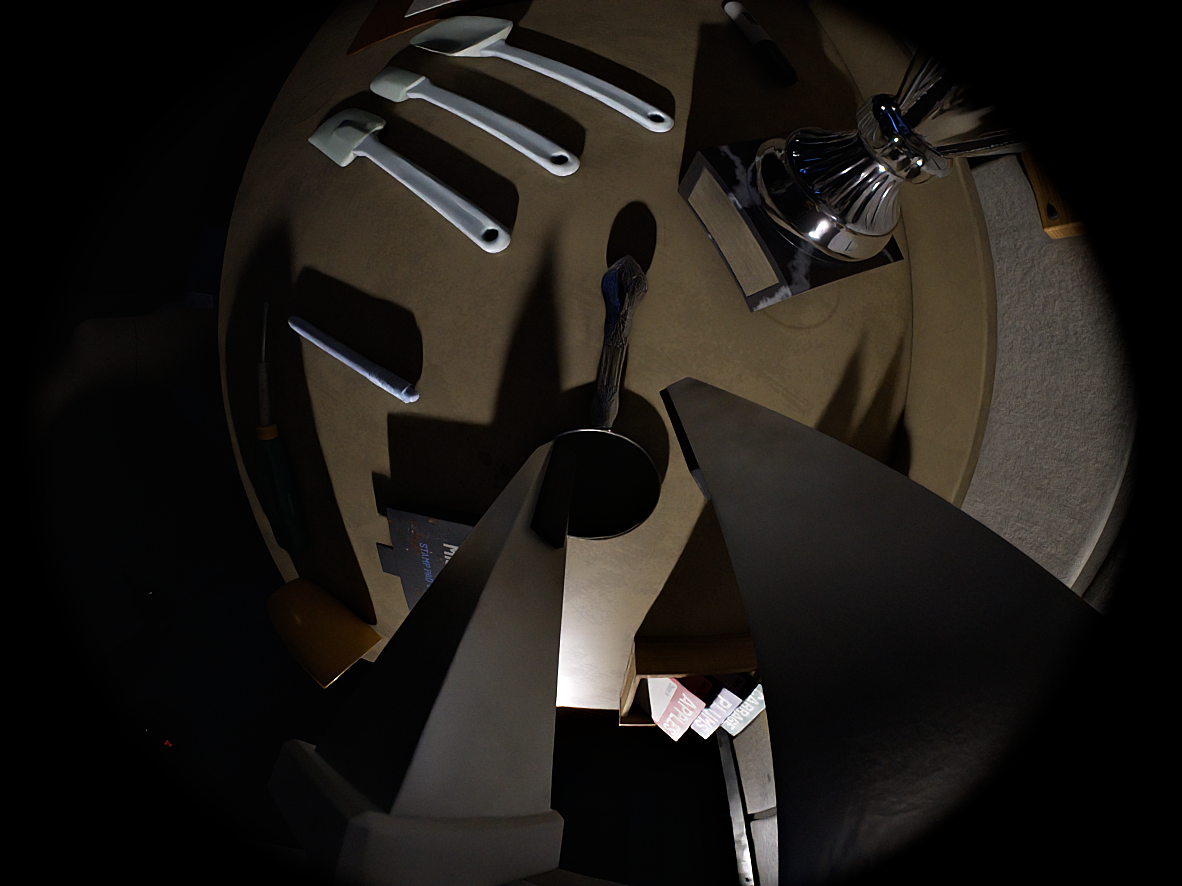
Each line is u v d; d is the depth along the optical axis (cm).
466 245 14.5
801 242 8.7
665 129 10.8
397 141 12.1
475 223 13.5
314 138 10.9
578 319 15.3
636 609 20.7
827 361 14.4
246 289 15.9
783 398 15.4
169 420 56.8
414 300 15.6
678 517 18.1
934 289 10.0
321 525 21.7
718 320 14.6
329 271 15.3
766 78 8.1
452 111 10.7
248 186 12.6
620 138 11.7
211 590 70.7
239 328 17.1
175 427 59.7
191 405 32.0
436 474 18.8
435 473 18.8
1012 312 5.7
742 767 22.2
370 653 28.0
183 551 58.6
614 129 11.5
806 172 6.2
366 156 11.9
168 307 18.7
